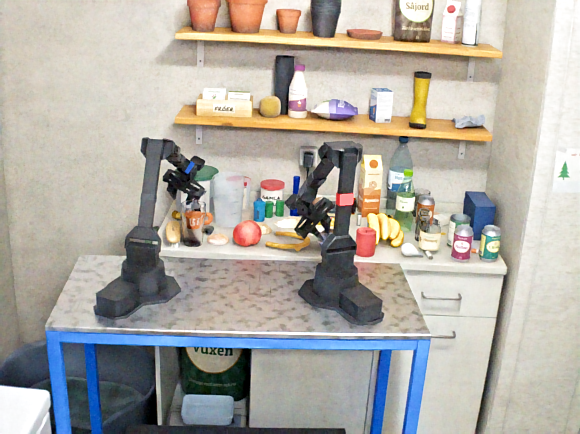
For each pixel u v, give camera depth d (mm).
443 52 2577
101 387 3158
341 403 2728
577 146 2291
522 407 2627
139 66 2838
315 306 2150
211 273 2326
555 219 2377
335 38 2618
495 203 2784
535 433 2666
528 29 2432
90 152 2961
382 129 2679
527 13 2446
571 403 2616
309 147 2908
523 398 2613
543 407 2626
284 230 2727
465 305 2579
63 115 2911
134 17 2774
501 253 2661
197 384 3036
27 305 3208
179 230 2578
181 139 2934
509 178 2608
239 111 2721
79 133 2935
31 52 2827
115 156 2964
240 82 2851
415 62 2806
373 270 2406
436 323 2605
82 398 3085
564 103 2246
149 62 2832
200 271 2336
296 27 2689
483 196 2788
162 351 2766
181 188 2605
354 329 2039
